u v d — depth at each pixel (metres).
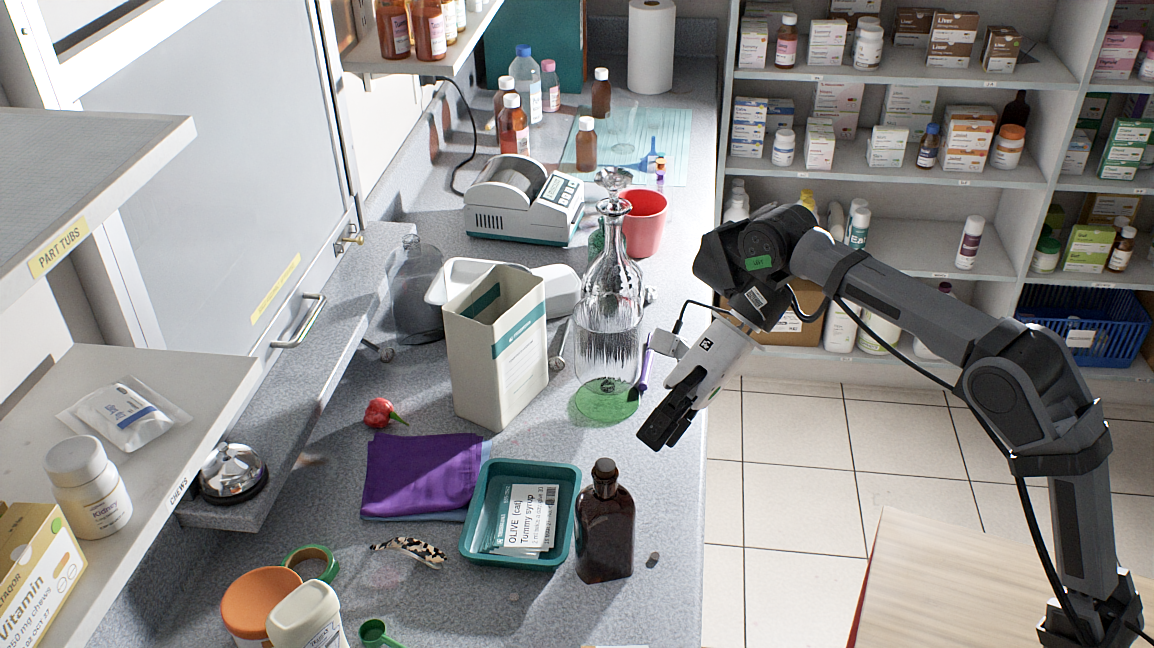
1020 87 2.167
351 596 1.084
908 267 2.507
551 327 1.511
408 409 1.351
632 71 2.289
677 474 1.238
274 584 1.005
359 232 1.575
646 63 2.255
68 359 0.856
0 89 0.782
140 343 0.950
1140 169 2.353
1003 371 0.803
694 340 1.478
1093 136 2.415
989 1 2.338
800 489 2.430
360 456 1.273
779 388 2.764
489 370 1.240
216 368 0.843
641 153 2.026
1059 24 2.295
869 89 2.511
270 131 1.235
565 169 1.968
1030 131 2.444
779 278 0.994
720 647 2.048
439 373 1.418
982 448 2.547
